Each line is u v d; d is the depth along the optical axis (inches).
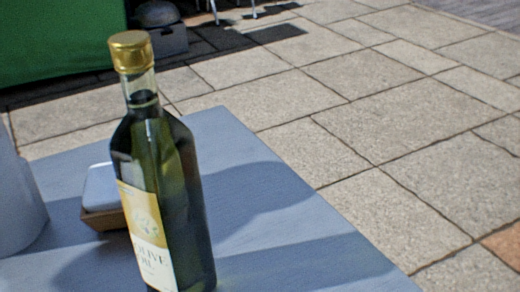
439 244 75.76
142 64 14.72
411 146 98.61
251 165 27.99
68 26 129.49
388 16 163.47
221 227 23.80
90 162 29.36
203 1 191.69
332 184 90.05
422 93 116.96
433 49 138.44
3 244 22.68
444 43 141.27
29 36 125.97
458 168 91.51
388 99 115.61
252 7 169.05
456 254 73.97
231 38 155.92
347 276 20.73
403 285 20.14
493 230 77.75
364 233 78.85
